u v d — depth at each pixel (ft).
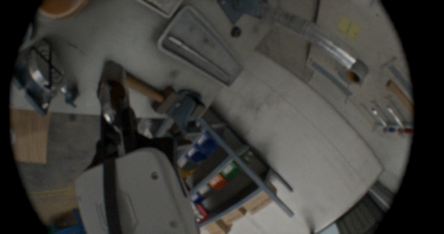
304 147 3.275
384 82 0.731
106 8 0.563
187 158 3.844
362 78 0.957
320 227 2.511
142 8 0.738
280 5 1.412
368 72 0.922
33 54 0.230
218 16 1.225
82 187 0.231
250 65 4.281
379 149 1.635
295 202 3.161
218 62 1.777
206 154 4.386
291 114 3.552
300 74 3.177
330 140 2.882
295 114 3.491
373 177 1.881
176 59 1.315
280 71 3.770
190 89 1.812
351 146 2.497
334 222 8.792
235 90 4.508
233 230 4.050
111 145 0.378
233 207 2.889
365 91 1.199
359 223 5.564
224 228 3.276
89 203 0.211
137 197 0.233
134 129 0.411
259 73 4.115
